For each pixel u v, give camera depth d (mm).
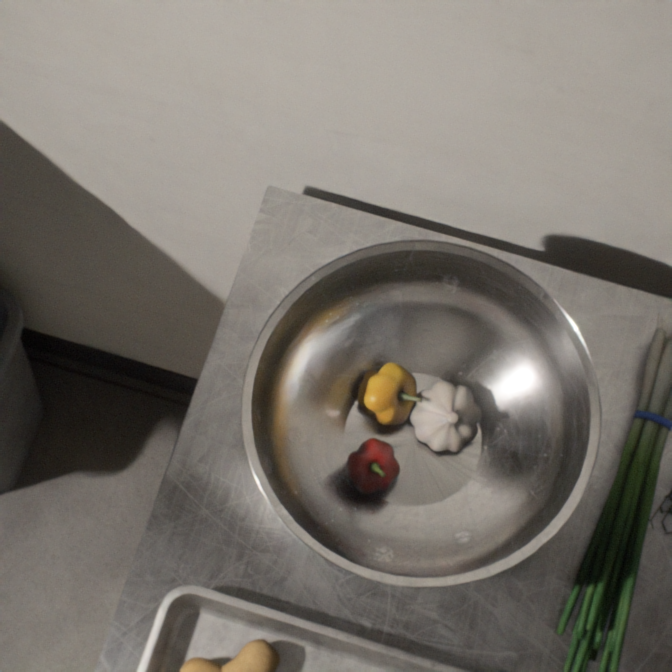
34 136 1182
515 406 986
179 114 1045
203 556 968
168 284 1476
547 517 911
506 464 975
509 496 959
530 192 986
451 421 953
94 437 1922
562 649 947
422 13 803
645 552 971
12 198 1361
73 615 1834
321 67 904
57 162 1225
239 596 958
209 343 1657
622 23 750
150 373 1889
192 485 986
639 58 777
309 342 983
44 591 1845
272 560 967
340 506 960
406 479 985
